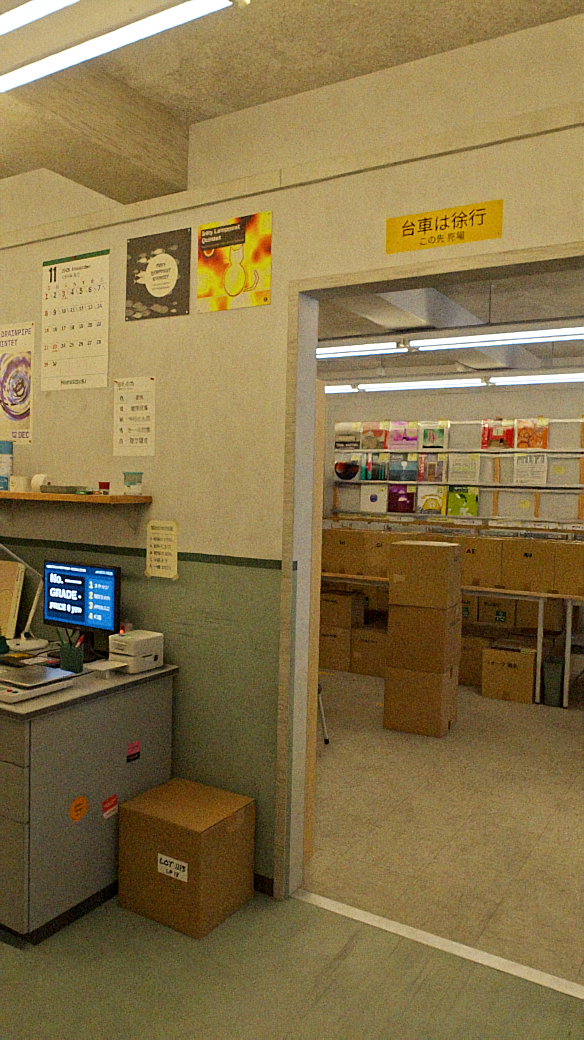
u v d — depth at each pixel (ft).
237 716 8.669
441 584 13.900
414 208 7.424
